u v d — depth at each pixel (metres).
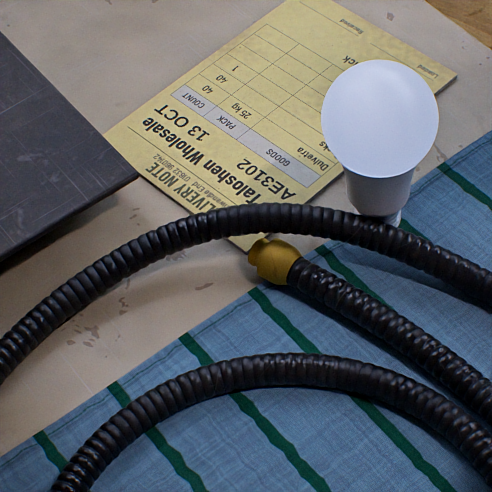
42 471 0.623
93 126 0.725
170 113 0.773
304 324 0.670
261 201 0.724
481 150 0.739
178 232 0.675
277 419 0.633
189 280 0.696
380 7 0.826
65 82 0.801
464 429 0.603
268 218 0.670
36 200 0.692
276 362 0.635
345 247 0.700
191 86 0.786
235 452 0.623
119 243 0.715
